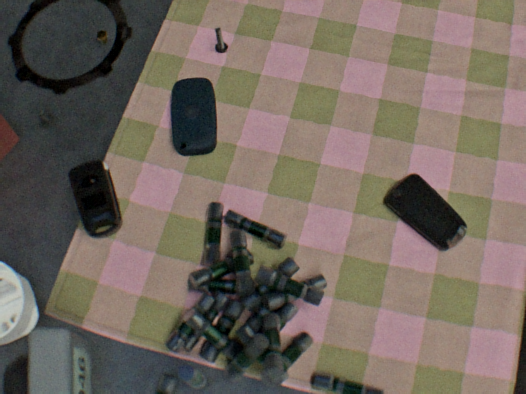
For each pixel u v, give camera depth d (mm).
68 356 448
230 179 597
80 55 672
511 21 695
